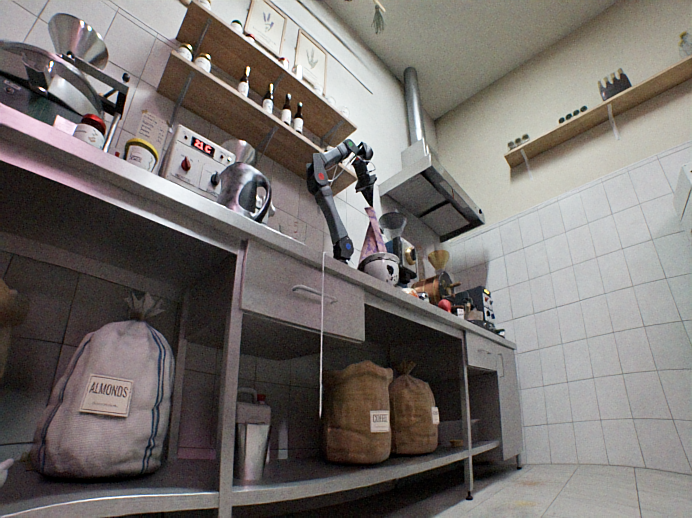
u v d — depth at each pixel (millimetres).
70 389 627
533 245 2666
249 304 847
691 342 1720
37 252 884
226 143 1263
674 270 1842
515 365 2380
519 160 2864
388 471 1113
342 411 1270
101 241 897
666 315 1827
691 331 1730
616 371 1973
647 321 1895
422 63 3206
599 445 1948
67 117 728
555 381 2282
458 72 3263
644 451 1768
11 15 984
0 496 509
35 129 526
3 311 592
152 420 710
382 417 1279
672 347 1776
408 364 1670
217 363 1319
